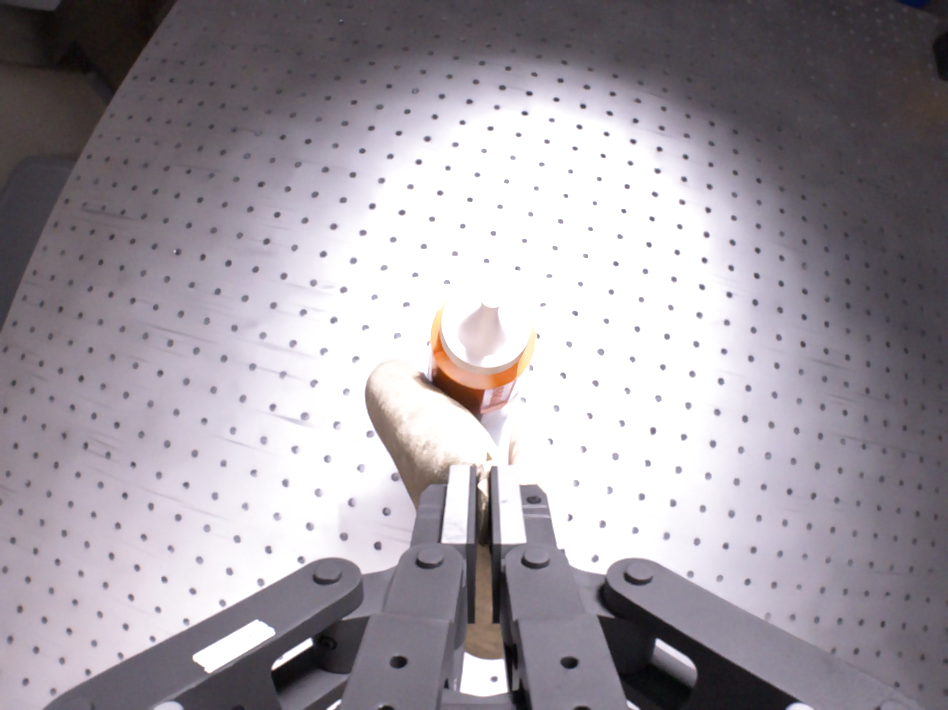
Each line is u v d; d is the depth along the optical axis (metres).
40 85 0.758
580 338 0.411
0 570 0.333
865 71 0.522
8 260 0.698
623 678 0.089
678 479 0.387
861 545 0.377
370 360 0.398
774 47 0.516
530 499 0.126
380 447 0.382
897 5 0.568
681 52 0.500
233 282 0.409
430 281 0.417
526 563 0.095
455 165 0.446
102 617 0.332
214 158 0.438
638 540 0.374
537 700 0.060
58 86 0.799
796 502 0.385
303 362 0.395
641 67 0.489
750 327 0.422
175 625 0.337
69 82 0.823
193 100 0.455
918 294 0.444
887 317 0.435
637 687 0.086
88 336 0.390
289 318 0.403
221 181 0.432
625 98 0.477
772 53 0.513
